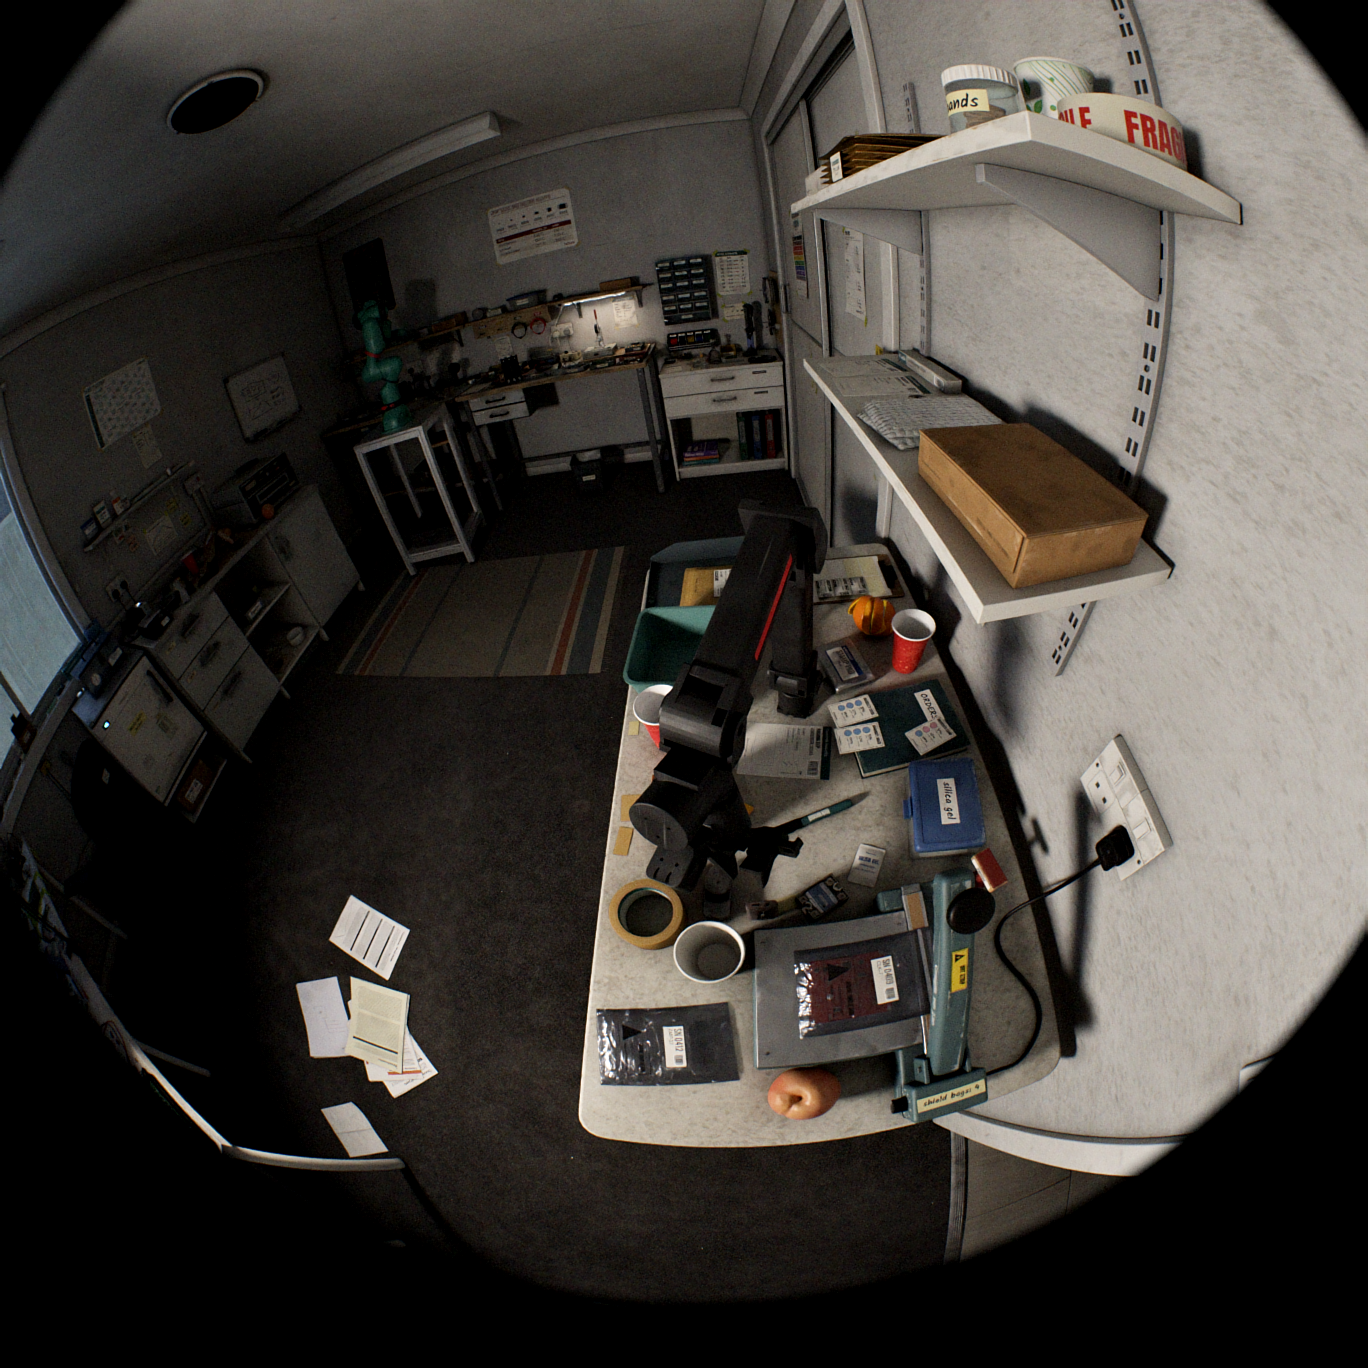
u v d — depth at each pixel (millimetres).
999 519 324
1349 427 84
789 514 512
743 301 2997
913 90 538
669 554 1203
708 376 2868
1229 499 221
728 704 401
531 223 2688
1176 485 287
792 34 1014
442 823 1341
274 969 700
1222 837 172
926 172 291
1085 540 293
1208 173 138
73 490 871
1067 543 294
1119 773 330
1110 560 305
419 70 961
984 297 577
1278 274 115
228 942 704
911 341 897
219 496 1760
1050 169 197
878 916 438
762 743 759
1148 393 302
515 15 813
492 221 2661
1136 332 302
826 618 989
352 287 2824
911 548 1072
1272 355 147
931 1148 314
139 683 987
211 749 1511
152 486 1362
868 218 694
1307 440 129
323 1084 380
